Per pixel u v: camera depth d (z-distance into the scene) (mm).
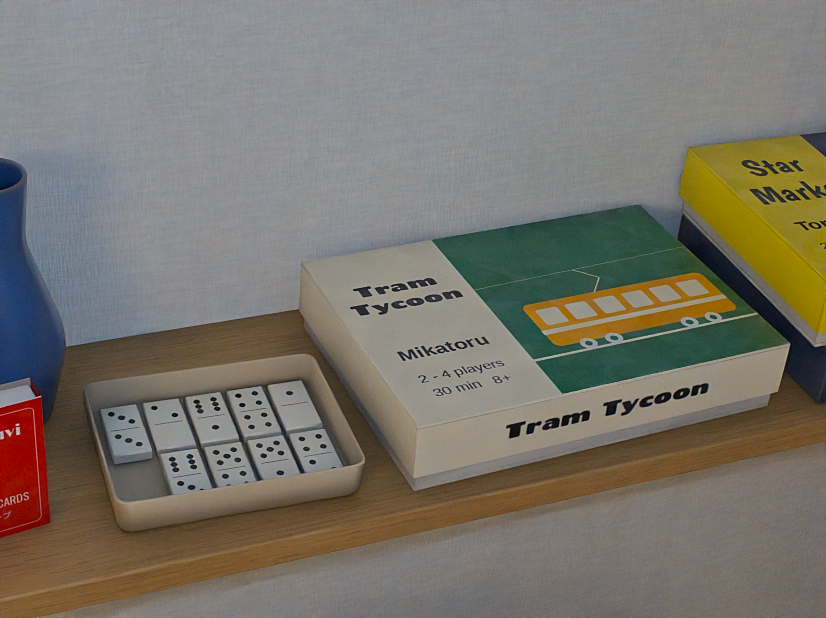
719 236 1108
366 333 973
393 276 1031
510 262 1058
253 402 972
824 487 1450
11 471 846
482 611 1351
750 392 1012
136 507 865
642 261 1073
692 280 1058
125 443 928
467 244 1074
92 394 954
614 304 1024
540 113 1076
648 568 1411
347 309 994
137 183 981
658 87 1105
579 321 1004
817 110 1179
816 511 1466
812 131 1189
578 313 1011
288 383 992
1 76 905
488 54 1032
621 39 1069
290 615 1257
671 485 1358
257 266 1053
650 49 1084
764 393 1019
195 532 884
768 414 1025
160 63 941
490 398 926
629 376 956
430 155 1059
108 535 876
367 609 1290
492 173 1089
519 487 942
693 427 1006
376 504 917
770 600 1518
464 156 1071
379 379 942
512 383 940
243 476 911
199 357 1027
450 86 1034
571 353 972
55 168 952
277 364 992
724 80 1126
